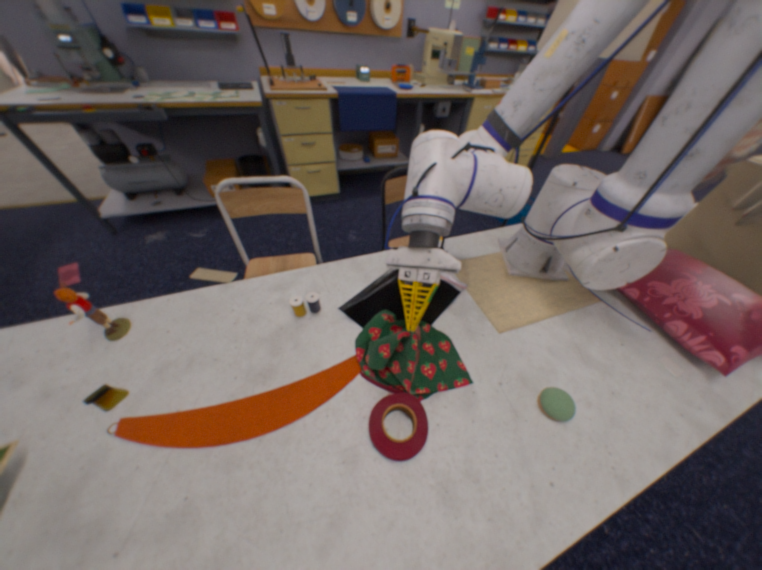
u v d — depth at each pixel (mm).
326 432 477
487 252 887
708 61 344
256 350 578
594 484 452
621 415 538
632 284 723
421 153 431
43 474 407
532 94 449
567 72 422
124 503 391
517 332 664
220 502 400
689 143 367
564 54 409
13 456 419
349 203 2534
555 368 602
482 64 2237
